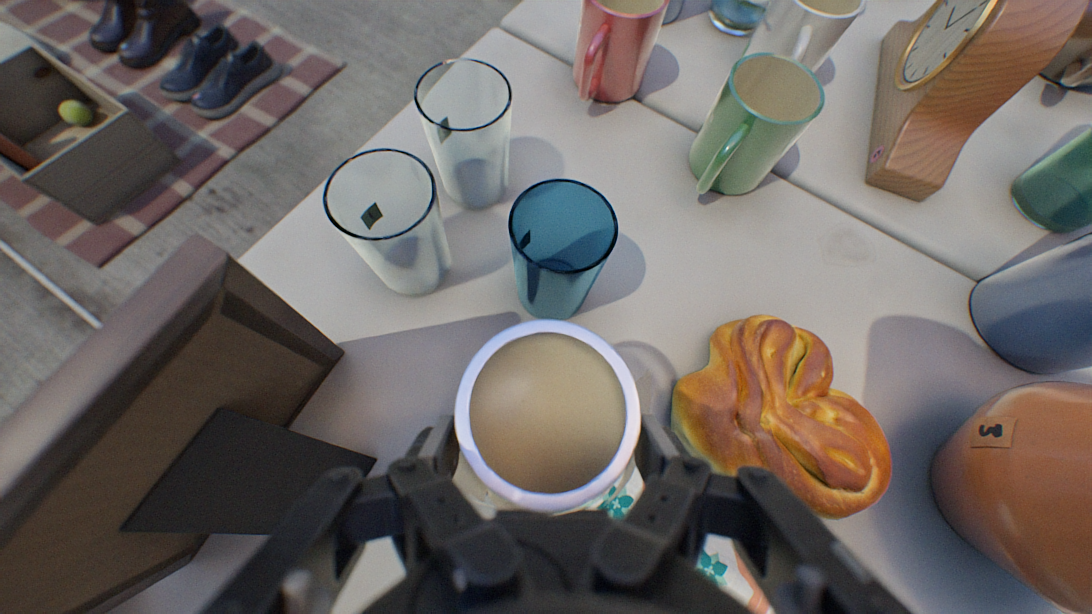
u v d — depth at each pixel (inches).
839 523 12.24
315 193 15.35
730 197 16.37
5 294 42.60
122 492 6.32
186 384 6.27
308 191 49.22
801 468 11.20
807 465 11.24
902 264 15.70
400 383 12.98
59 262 44.19
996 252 16.16
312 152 51.31
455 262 14.63
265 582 3.40
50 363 40.39
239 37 57.24
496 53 18.53
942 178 15.86
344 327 13.53
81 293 43.10
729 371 12.15
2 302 42.28
